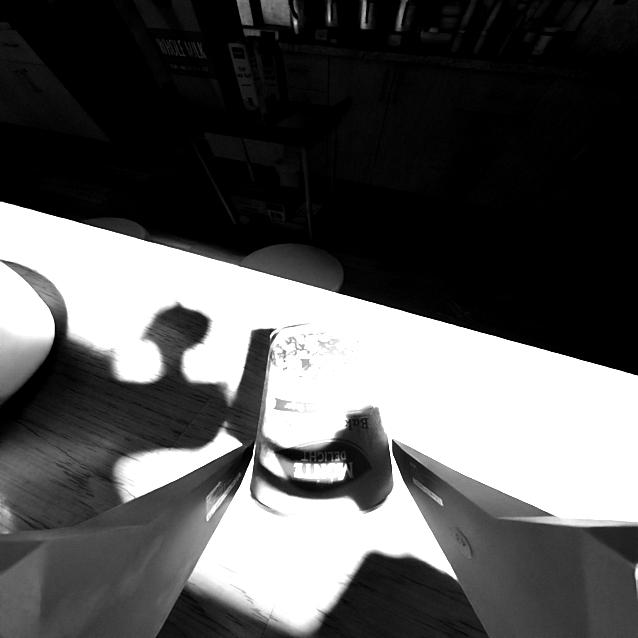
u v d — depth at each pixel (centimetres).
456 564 5.8
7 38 161.8
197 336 18.1
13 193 75.2
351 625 10.1
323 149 175.7
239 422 14.6
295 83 142.7
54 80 180.7
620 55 106.6
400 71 122.7
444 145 147.5
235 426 14.5
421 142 150.1
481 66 110.5
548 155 135.1
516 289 141.2
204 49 70.2
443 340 18.3
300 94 147.3
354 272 146.5
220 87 78.8
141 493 12.5
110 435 14.1
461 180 164.0
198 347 17.5
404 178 176.1
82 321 18.6
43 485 12.6
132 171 215.0
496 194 165.0
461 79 118.1
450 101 127.2
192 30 66.9
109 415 14.7
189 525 5.7
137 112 230.7
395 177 177.7
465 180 163.1
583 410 15.5
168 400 15.3
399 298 135.2
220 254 153.3
